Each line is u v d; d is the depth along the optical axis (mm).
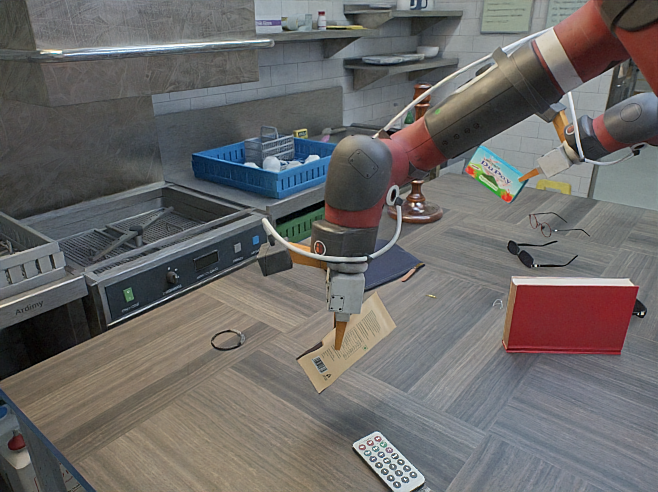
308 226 2072
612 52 639
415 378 929
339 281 740
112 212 1932
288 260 749
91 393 902
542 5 2960
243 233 1656
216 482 725
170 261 1459
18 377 946
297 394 893
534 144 3246
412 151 808
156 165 2068
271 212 1759
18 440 1385
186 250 1502
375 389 903
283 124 2672
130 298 1378
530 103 698
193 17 1335
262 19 2143
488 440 791
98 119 1838
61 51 1045
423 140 796
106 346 1033
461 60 3372
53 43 1093
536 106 702
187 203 1990
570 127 1093
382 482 718
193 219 1958
